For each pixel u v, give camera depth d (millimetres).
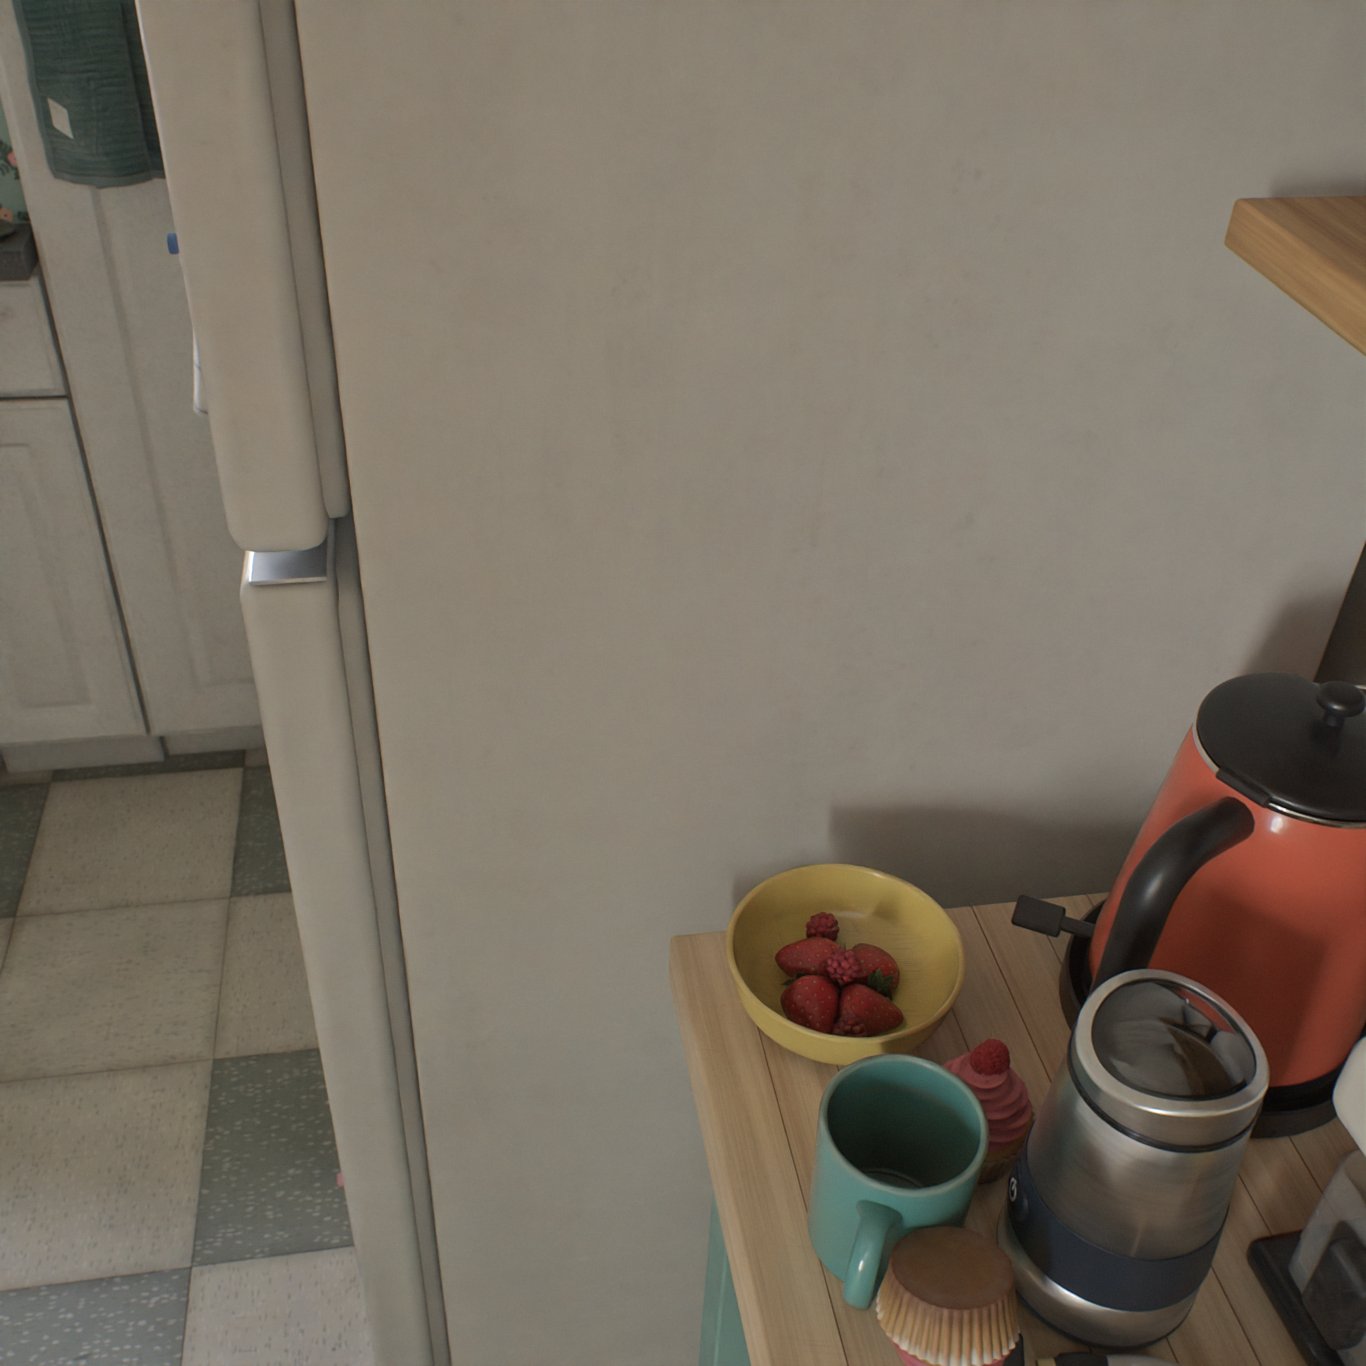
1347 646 1029
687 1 659
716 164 705
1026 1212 701
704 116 691
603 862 975
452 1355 1317
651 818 958
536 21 653
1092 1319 695
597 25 658
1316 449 868
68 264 1849
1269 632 951
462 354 742
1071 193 745
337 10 637
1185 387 827
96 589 2134
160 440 2014
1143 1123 621
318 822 913
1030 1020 879
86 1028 1981
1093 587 903
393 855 942
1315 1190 792
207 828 2303
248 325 715
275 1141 1849
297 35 653
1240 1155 645
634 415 779
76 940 2106
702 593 857
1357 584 1012
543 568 828
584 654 869
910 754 963
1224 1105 612
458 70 660
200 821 2315
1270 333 814
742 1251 751
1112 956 739
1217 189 757
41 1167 1807
